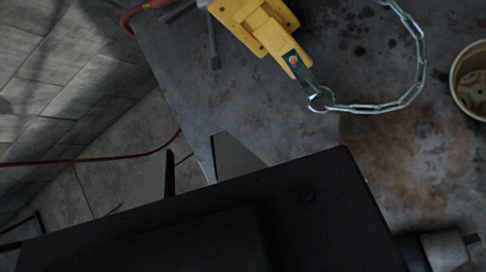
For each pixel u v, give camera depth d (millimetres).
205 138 580
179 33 607
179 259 76
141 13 645
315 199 102
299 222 98
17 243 1902
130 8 657
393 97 463
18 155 1623
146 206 116
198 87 588
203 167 581
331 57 498
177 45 608
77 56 1243
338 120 493
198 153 585
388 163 464
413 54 453
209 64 580
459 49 429
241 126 554
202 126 583
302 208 101
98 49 1272
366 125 477
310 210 100
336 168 107
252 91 548
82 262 85
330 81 499
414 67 452
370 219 93
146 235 90
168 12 618
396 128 461
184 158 1674
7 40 999
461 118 428
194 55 593
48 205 2093
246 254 73
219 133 171
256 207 86
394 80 463
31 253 114
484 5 416
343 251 89
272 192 107
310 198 101
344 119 490
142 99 1785
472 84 420
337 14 495
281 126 527
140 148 1783
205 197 112
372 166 473
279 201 104
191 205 112
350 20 488
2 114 1292
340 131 492
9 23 954
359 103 482
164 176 158
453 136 431
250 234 76
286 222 99
